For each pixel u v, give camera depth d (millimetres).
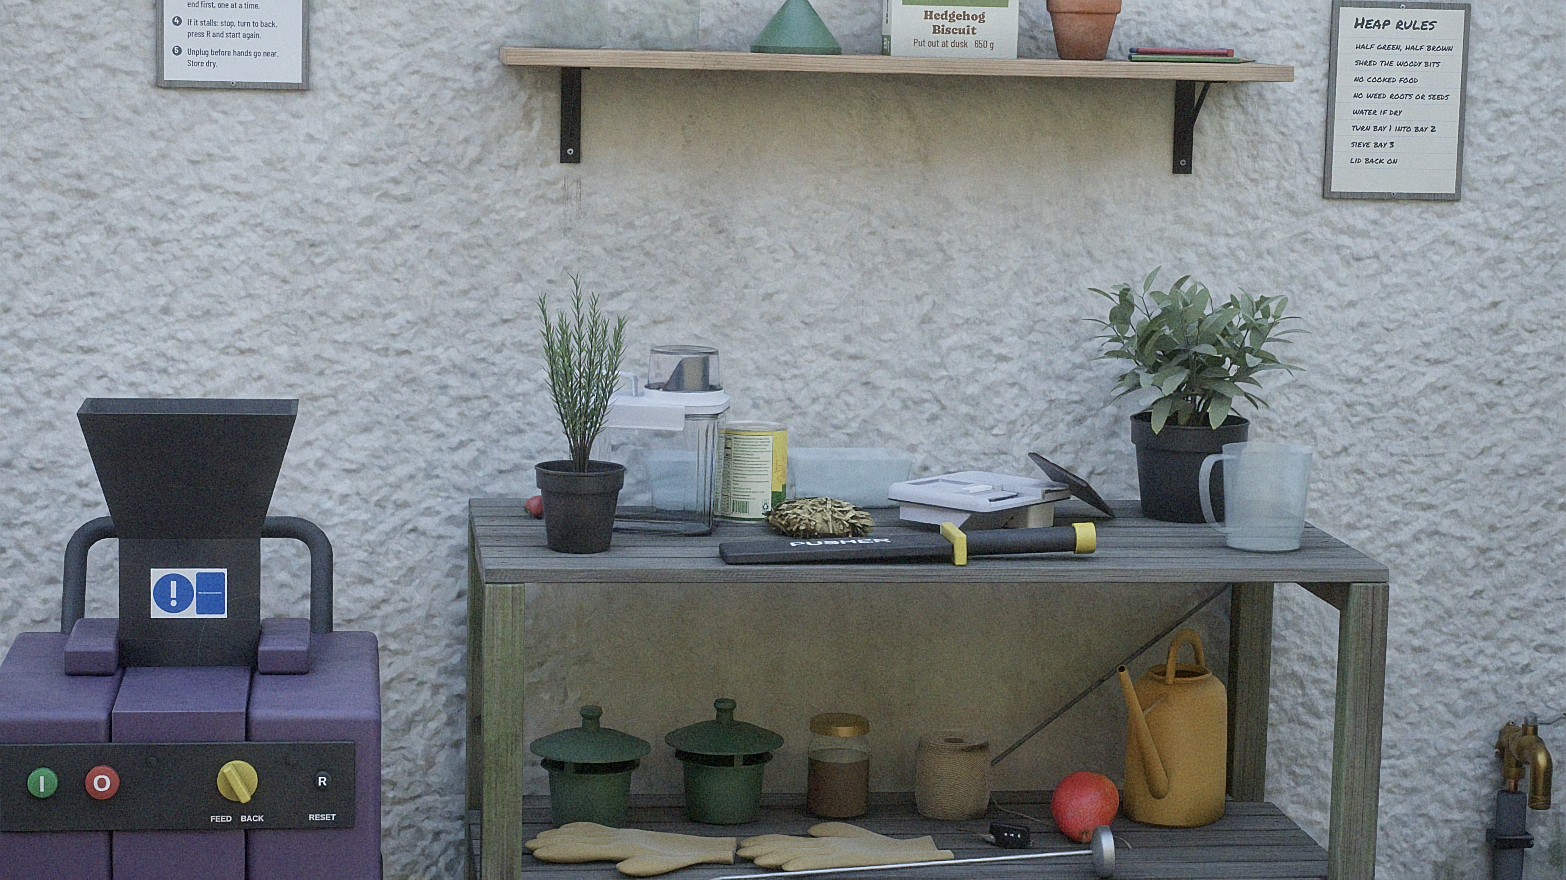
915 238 3594
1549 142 3679
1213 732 3508
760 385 3593
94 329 3484
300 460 3535
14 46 3431
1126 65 3436
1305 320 3669
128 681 3107
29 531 3505
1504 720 3770
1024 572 3177
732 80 3541
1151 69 3441
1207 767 3506
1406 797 3767
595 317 3209
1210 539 3372
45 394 3487
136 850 3000
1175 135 3614
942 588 3655
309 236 3502
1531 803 3672
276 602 3553
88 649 3123
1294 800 3749
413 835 3611
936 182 3588
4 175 3448
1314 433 3689
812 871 3257
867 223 3584
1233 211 3639
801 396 3601
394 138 3499
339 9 3472
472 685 3520
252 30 3456
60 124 3449
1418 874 3783
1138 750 3512
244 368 3512
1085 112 3600
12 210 3455
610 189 3539
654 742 3634
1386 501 3713
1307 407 3684
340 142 3492
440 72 3496
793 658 3642
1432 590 3736
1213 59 3499
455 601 3580
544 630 3599
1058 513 3519
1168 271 3639
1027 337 3627
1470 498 3726
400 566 3566
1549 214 3691
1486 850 3790
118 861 2999
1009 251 3611
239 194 3485
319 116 3485
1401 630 3737
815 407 3605
